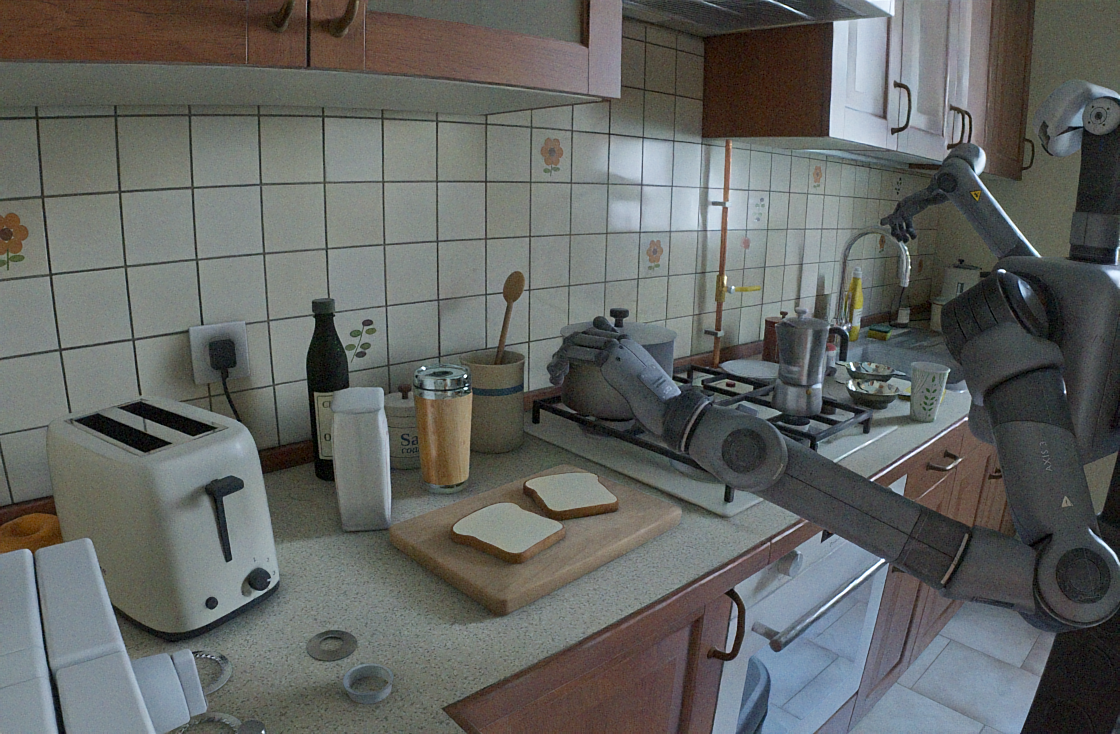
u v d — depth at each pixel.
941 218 2.595
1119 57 1.983
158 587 0.607
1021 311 0.657
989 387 0.675
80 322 0.831
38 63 0.513
